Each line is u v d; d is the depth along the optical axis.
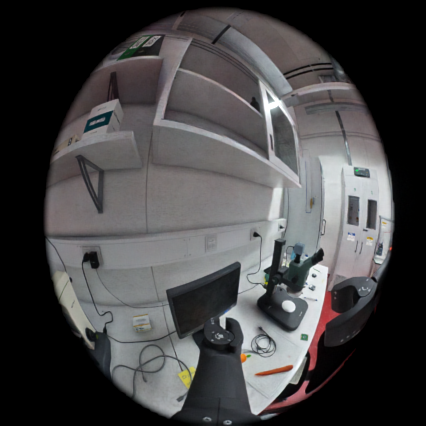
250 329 0.407
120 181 0.379
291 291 0.436
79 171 0.171
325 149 1.390
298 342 0.247
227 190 0.753
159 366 0.174
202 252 0.604
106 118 0.144
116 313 0.307
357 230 0.694
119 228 0.397
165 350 0.259
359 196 0.638
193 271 0.662
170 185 0.538
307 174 0.983
